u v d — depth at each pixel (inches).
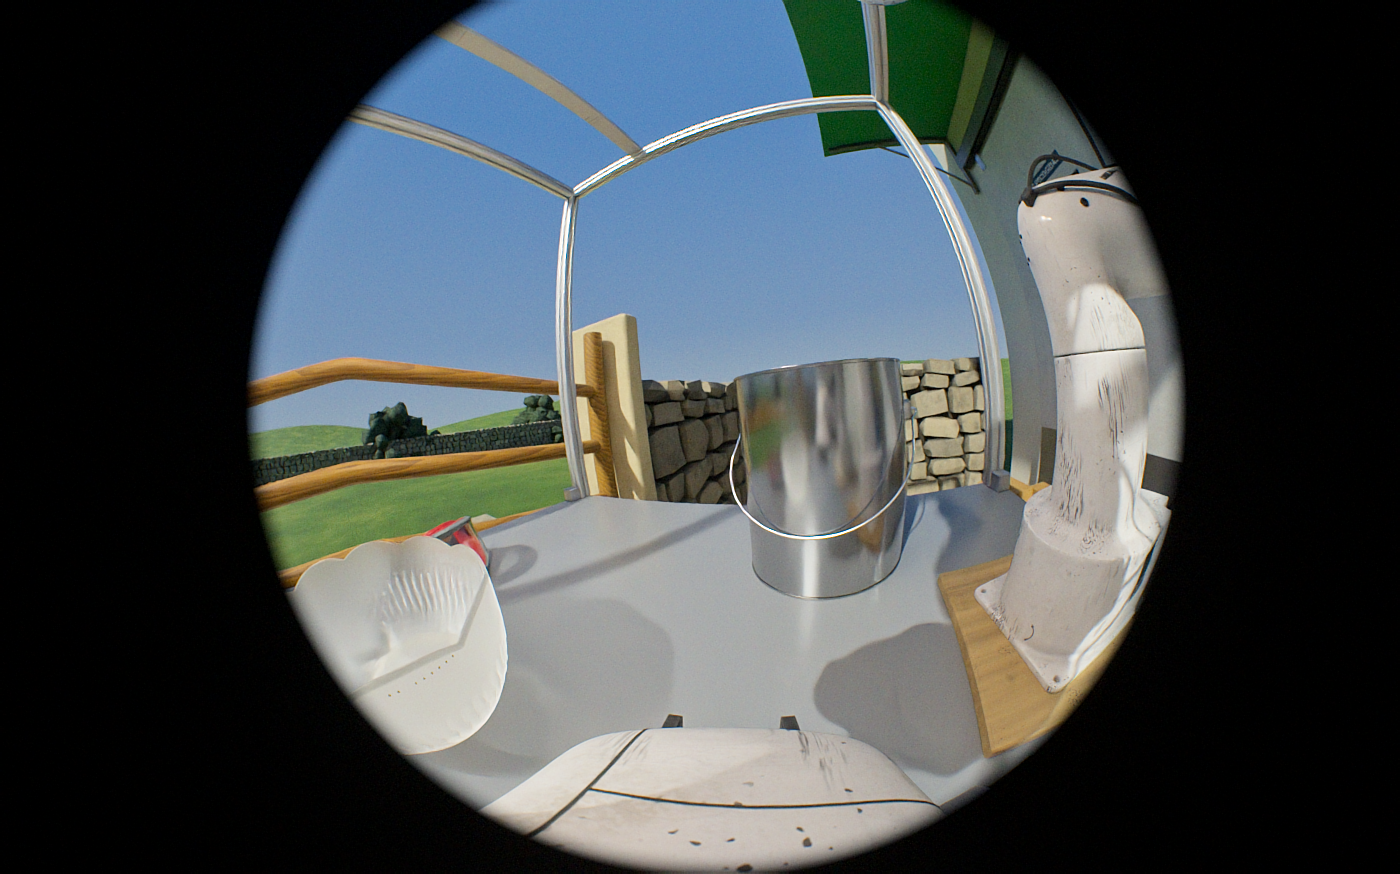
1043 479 33.40
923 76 19.09
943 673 3.23
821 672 5.01
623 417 36.82
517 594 8.78
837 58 22.06
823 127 45.59
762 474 9.58
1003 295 47.31
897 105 32.25
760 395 9.29
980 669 2.41
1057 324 2.87
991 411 12.19
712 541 14.51
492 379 21.40
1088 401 2.12
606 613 8.48
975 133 22.95
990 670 2.17
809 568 8.47
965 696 2.11
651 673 5.61
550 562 12.13
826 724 3.20
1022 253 30.92
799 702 4.13
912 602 6.57
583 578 10.91
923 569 8.06
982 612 4.15
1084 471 2.15
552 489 154.32
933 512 12.20
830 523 8.17
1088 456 2.07
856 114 39.14
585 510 20.67
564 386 23.92
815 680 4.77
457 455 17.62
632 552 13.70
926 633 4.96
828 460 8.14
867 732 2.55
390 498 103.65
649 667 5.86
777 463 9.01
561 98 10.75
